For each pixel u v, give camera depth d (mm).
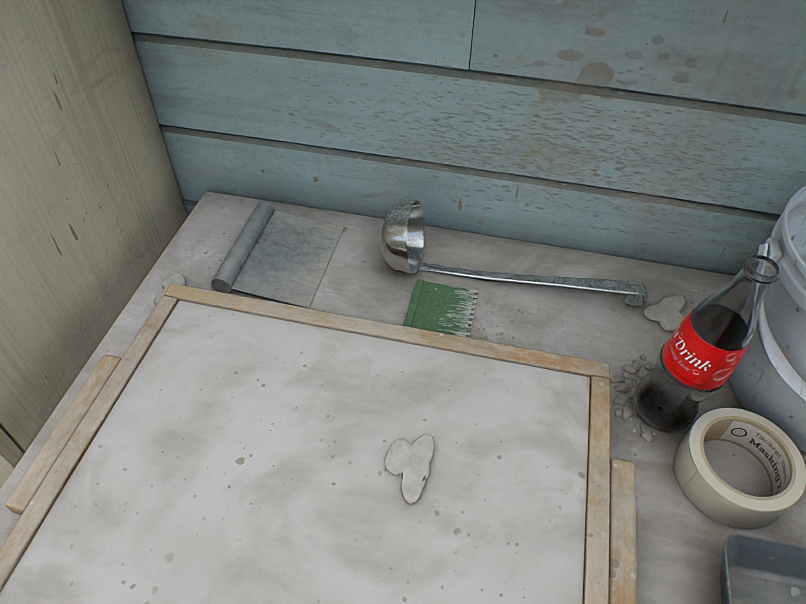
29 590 447
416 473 508
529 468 520
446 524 487
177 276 716
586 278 701
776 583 491
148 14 660
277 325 622
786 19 524
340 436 538
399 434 540
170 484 506
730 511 511
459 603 447
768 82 566
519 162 693
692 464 527
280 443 533
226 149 775
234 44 671
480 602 447
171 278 713
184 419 548
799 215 562
